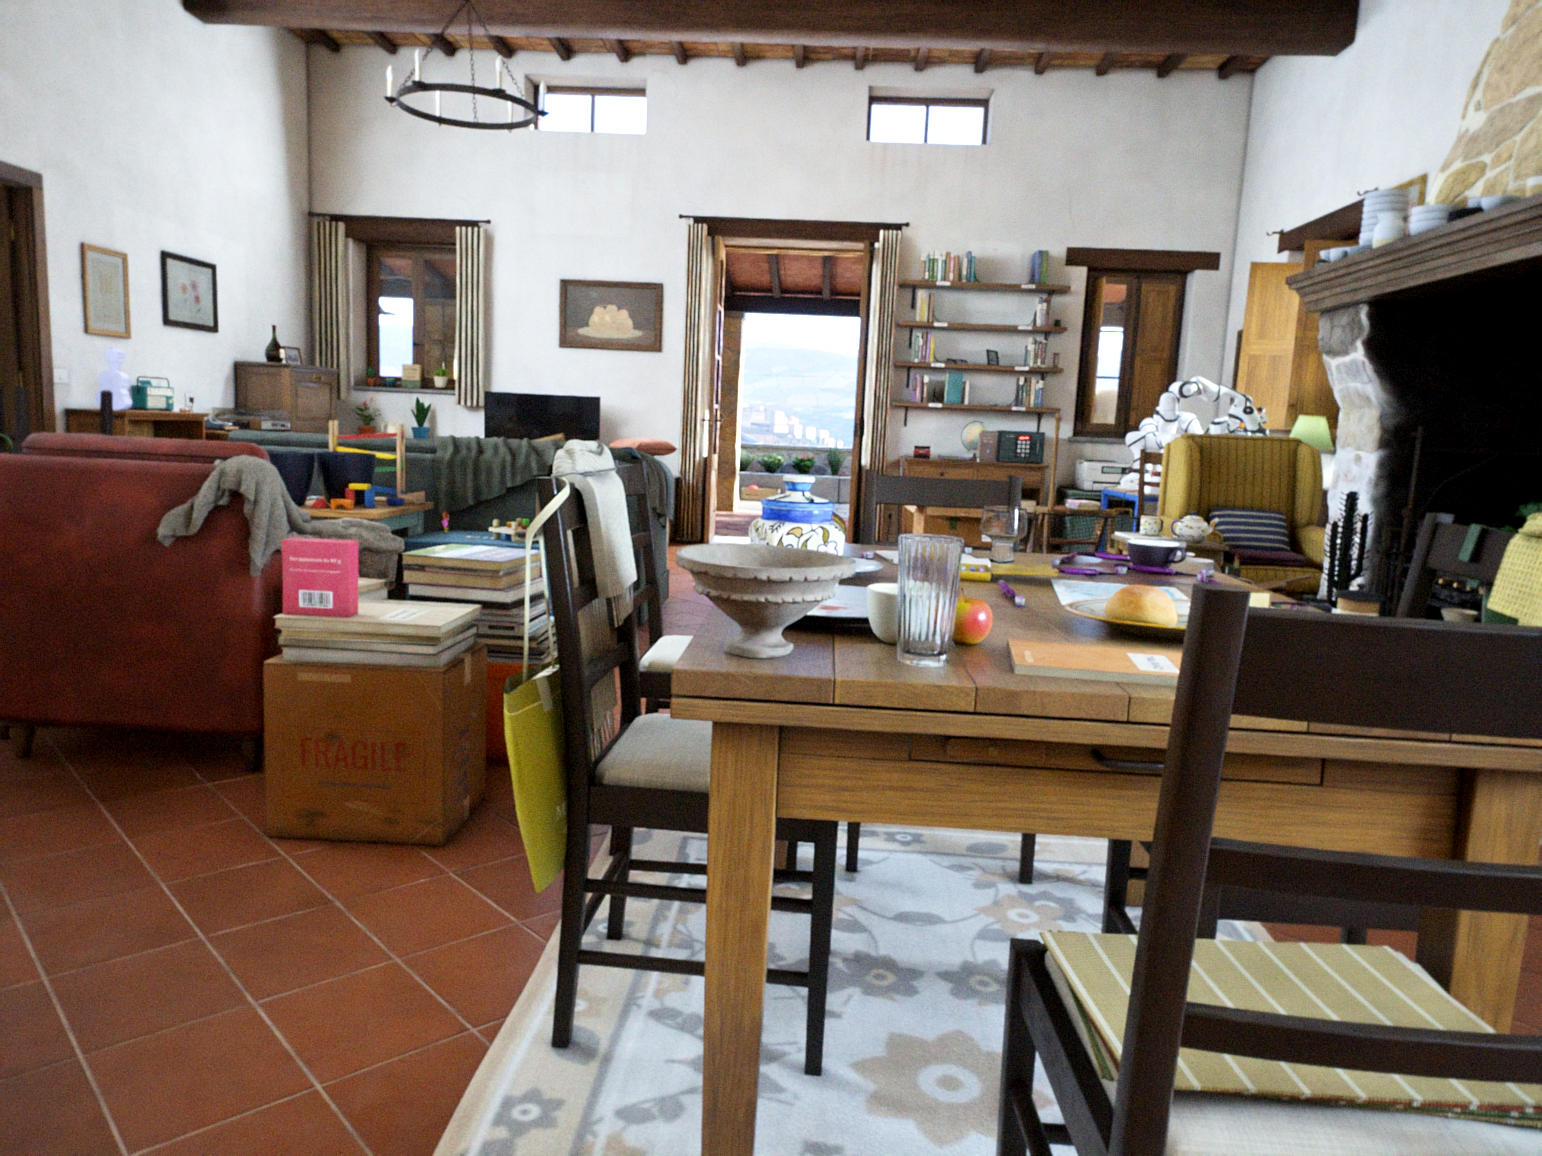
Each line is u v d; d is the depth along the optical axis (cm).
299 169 898.0
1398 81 638.5
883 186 890.0
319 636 253.4
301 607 255.5
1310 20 696.0
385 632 252.3
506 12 722.3
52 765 301.3
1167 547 210.1
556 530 164.3
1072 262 889.3
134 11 684.8
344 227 910.6
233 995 189.0
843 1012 190.1
